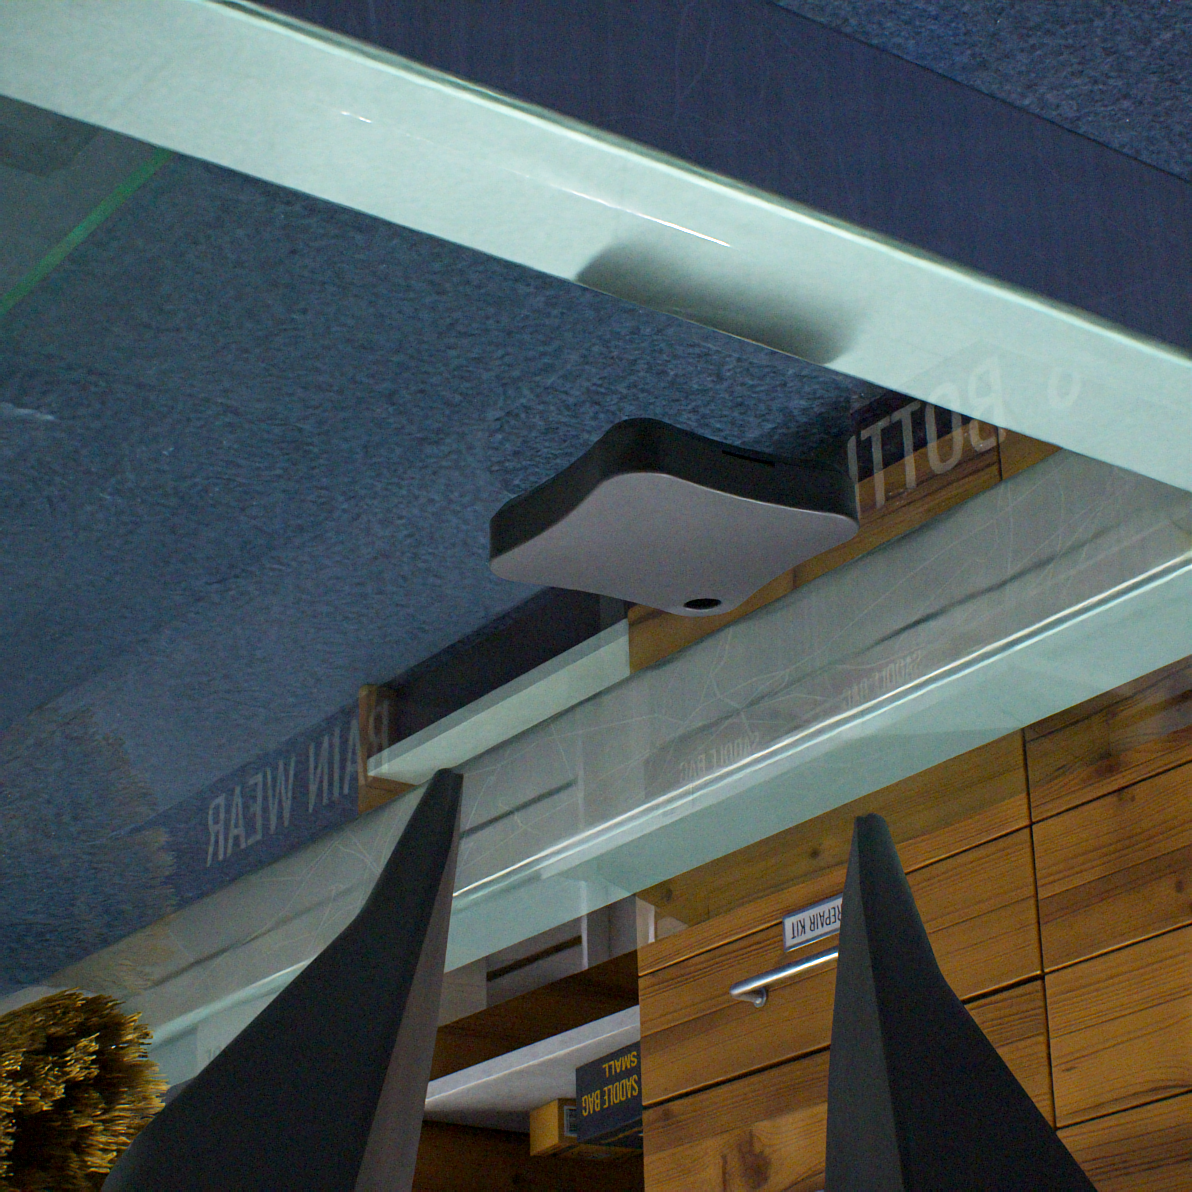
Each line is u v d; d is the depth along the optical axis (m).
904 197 0.346
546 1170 3.052
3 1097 0.566
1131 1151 2.032
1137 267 0.370
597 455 0.355
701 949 2.501
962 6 1.977
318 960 0.267
